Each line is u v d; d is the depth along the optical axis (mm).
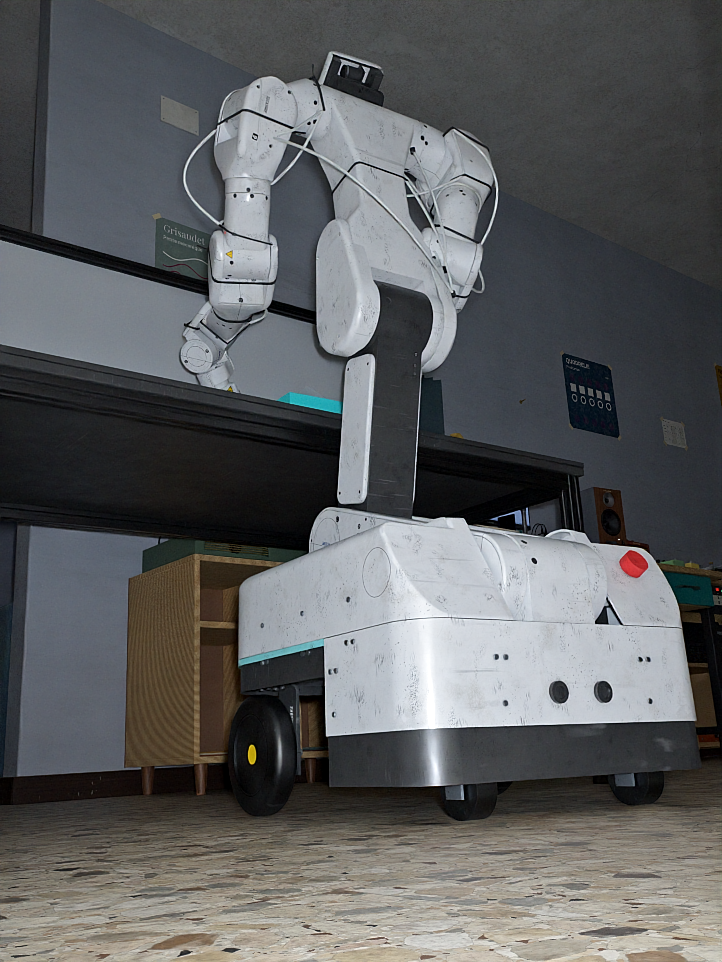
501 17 3737
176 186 3587
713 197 5048
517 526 4014
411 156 1966
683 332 5688
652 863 706
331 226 1768
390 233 1795
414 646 1176
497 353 4547
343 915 539
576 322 5020
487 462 2127
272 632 1472
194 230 3589
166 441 1909
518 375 4608
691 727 1374
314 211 4009
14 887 759
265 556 2947
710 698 4546
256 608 1529
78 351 2542
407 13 3692
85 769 2853
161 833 1252
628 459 5017
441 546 1281
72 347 2534
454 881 655
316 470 2152
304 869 767
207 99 3787
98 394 1613
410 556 1236
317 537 1716
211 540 2616
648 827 998
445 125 4352
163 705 2774
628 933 453
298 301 3832
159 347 2692
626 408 5120
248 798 1511
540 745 1216
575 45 3906
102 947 484
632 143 4557
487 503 2493
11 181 4617
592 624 1317
